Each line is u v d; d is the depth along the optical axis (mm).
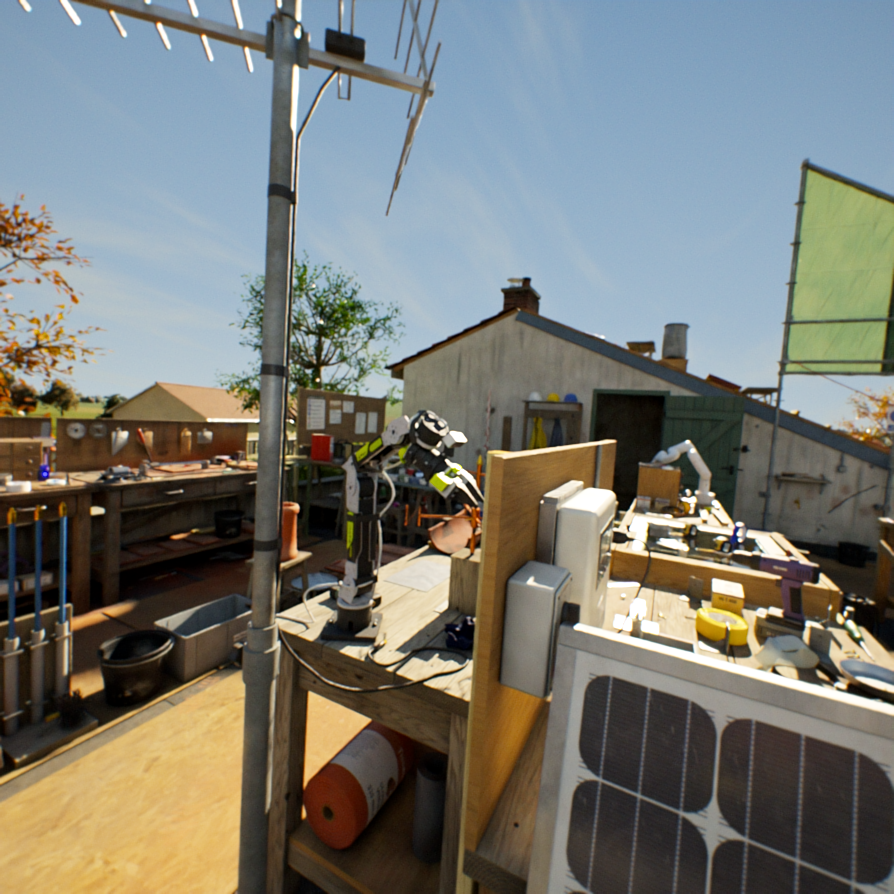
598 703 550
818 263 5502
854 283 5351
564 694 567
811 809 449
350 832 1177
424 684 964
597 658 561
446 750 1009
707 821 482
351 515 1134
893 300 5159
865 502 5347
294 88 727
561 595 618
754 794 470
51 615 1874
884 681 1090
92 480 3031
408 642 1136
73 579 2832
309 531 5093
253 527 4223
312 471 5334
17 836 1391
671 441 6221
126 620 2785
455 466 944
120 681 1980
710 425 5944
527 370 7228
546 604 596
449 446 915
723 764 486
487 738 610
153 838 1413
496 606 596
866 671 1124
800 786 456
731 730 489
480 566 645
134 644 2201
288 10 707
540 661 602
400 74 796
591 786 534
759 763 473
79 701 1851
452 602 1346
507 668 624
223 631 2371
